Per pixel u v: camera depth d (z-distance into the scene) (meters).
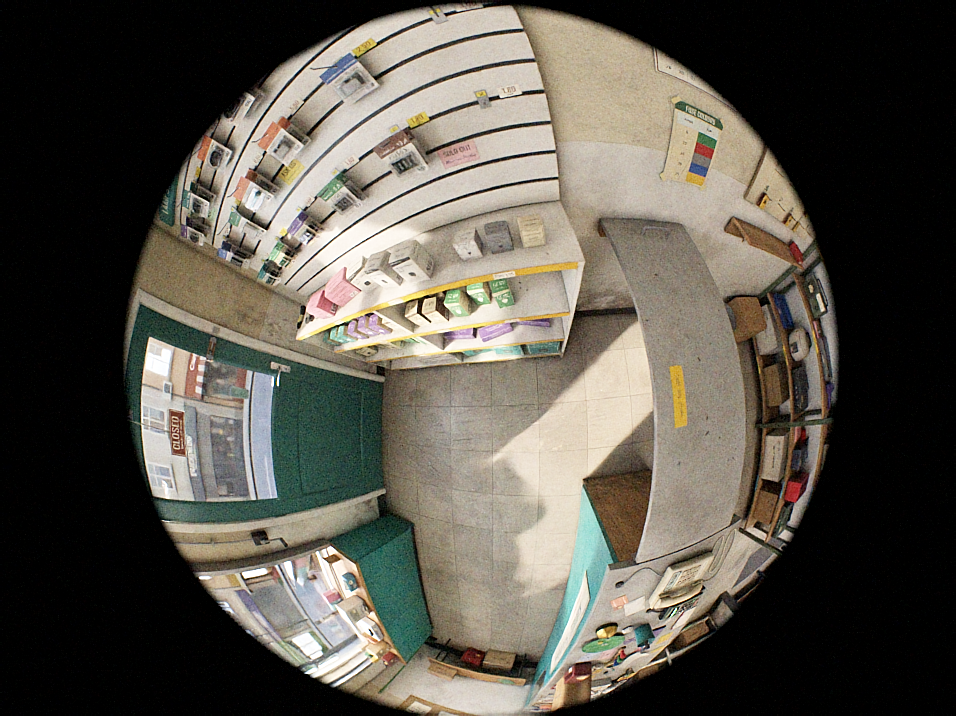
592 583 0.379
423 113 0.208
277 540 0.451
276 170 0.188
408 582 0.989
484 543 1.159
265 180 0.182
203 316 0.317
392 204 0.476
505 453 1.305
